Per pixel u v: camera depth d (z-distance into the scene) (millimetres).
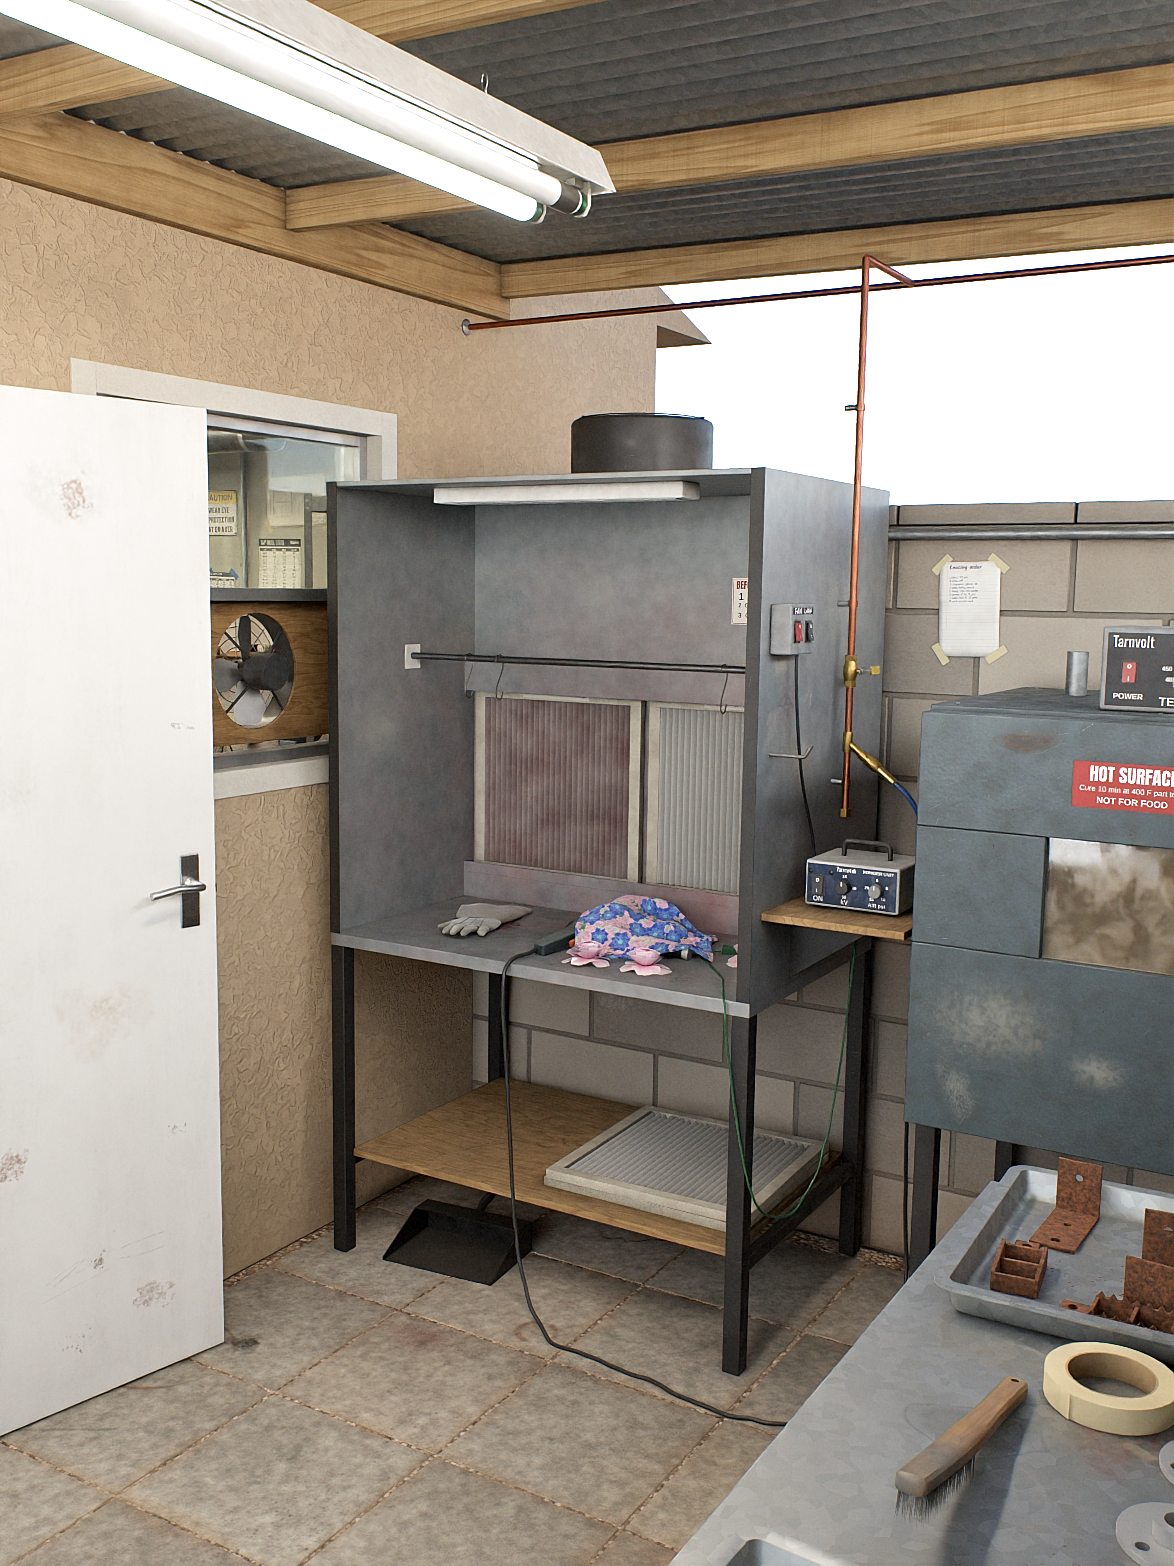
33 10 1382
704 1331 3237
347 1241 3591
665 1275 3497
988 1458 1233
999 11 2147
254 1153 3499
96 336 2916
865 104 2615
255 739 3530
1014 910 2623
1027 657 3306
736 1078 2976
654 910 3465
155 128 2890
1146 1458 1237
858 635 3299
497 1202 3900
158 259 3034
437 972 4077
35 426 2639
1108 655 2611
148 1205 2972
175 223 3024
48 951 2758
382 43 1678
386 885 3656
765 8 2165
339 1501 2616
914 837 3488
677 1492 2656
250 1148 3485
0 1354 2769
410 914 3706
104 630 2776
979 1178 3493
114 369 2952
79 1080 2832
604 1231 3734
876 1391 1335
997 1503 1172
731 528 3475
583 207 2085
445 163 1924
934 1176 2840
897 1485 1100
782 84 2530
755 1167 3419
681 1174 3354
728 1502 1169
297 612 3620
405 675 3654
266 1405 2919
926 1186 2841
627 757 3668
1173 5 2136
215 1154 3078
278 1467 2715
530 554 3775
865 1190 3649
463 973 4186
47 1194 2806
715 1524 1141
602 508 3651
